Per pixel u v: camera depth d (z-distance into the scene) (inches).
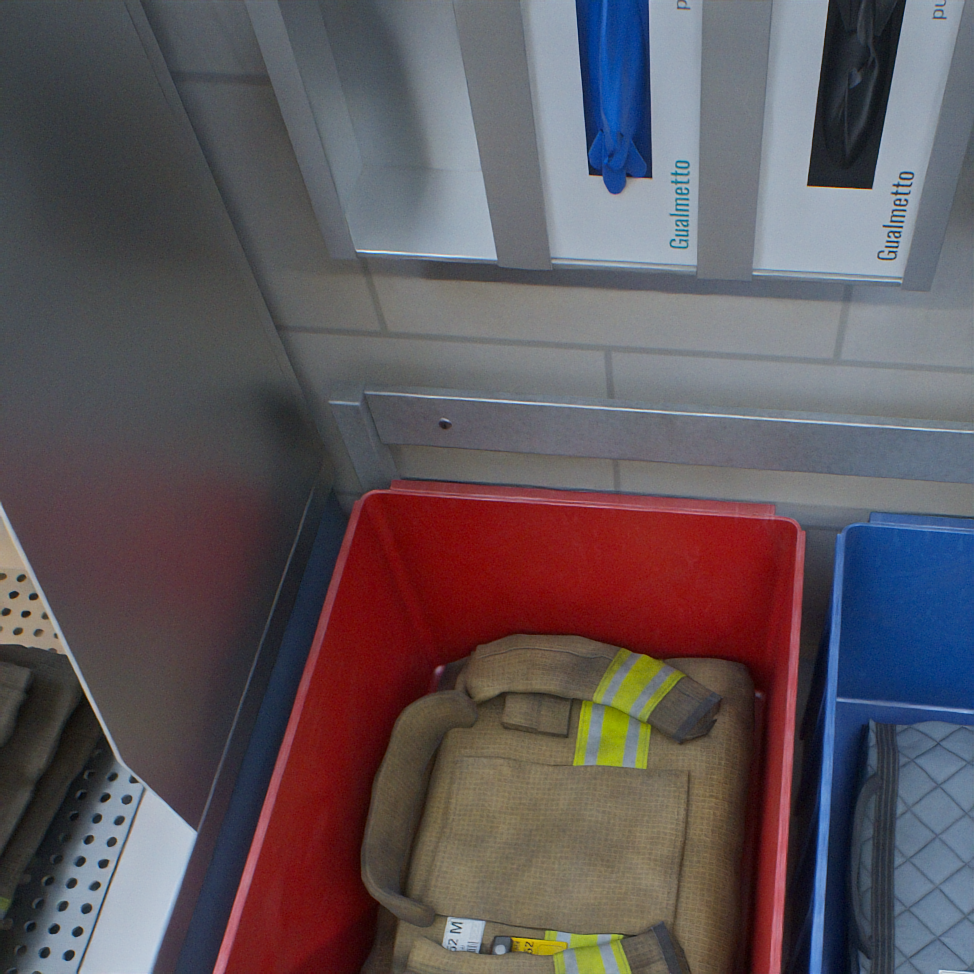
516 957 35.68
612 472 39.71
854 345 33.25
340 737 37.13
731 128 23.73
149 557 28.13
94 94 24.09
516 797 39.86
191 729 31.21
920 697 45.65
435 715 39.86
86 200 24.17
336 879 37.94
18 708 30.38
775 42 22.24
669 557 39.03
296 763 33.57
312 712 34.49
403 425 36.44
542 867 38.33
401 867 40.64
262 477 34.15
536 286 32.61
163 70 26.64
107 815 32.53
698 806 39.50
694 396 35.88
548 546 39.21
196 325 29.33
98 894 31.37
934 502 39.20
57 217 23.26
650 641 44.14
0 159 21.40
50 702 31.69
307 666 34.27
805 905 35.45
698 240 26.34
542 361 35.26
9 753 30.80
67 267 23.75
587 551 39.23
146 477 27.63
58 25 22.70
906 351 33.23
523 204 26.00
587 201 26.01
